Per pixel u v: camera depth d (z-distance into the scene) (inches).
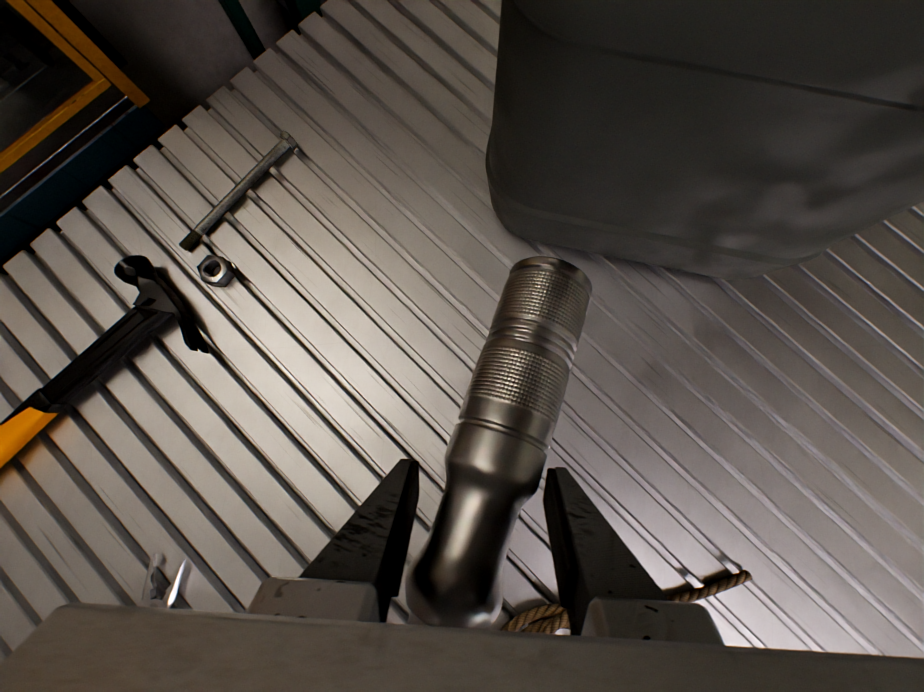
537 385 3.99
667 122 9.69
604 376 17.00
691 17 7.19
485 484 3.72
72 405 17.34
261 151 18.71
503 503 3.74
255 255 17.90
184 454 16.54
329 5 19.97
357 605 2.57
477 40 20.03
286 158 18.65
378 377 17.02
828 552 15.90
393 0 20.15
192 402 16.88
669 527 16.04
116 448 16.59
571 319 4.32
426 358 17.14
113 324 17.42
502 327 4.36
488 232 18.04
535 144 11.55
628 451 16.51
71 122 21.73
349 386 17.44
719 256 14.88
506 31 9.44
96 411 16.83
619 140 10.58
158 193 18.90
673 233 14.28
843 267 17.92
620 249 16.26
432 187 18.42
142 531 16.07
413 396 16.89
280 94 19.72
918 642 15.78
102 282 17.99
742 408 16.77
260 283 17.69
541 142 11.36
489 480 3.70
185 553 15.95
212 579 15.93
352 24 19.79
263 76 19.88
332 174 18.51
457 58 19.81
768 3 6.80
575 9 7.54
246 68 19.41
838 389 17.36
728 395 16.86
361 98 19.13
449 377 17.01
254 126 18.92
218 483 16.35
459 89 19.20
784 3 6.76
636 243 15.33
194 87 48.54
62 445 16.61
